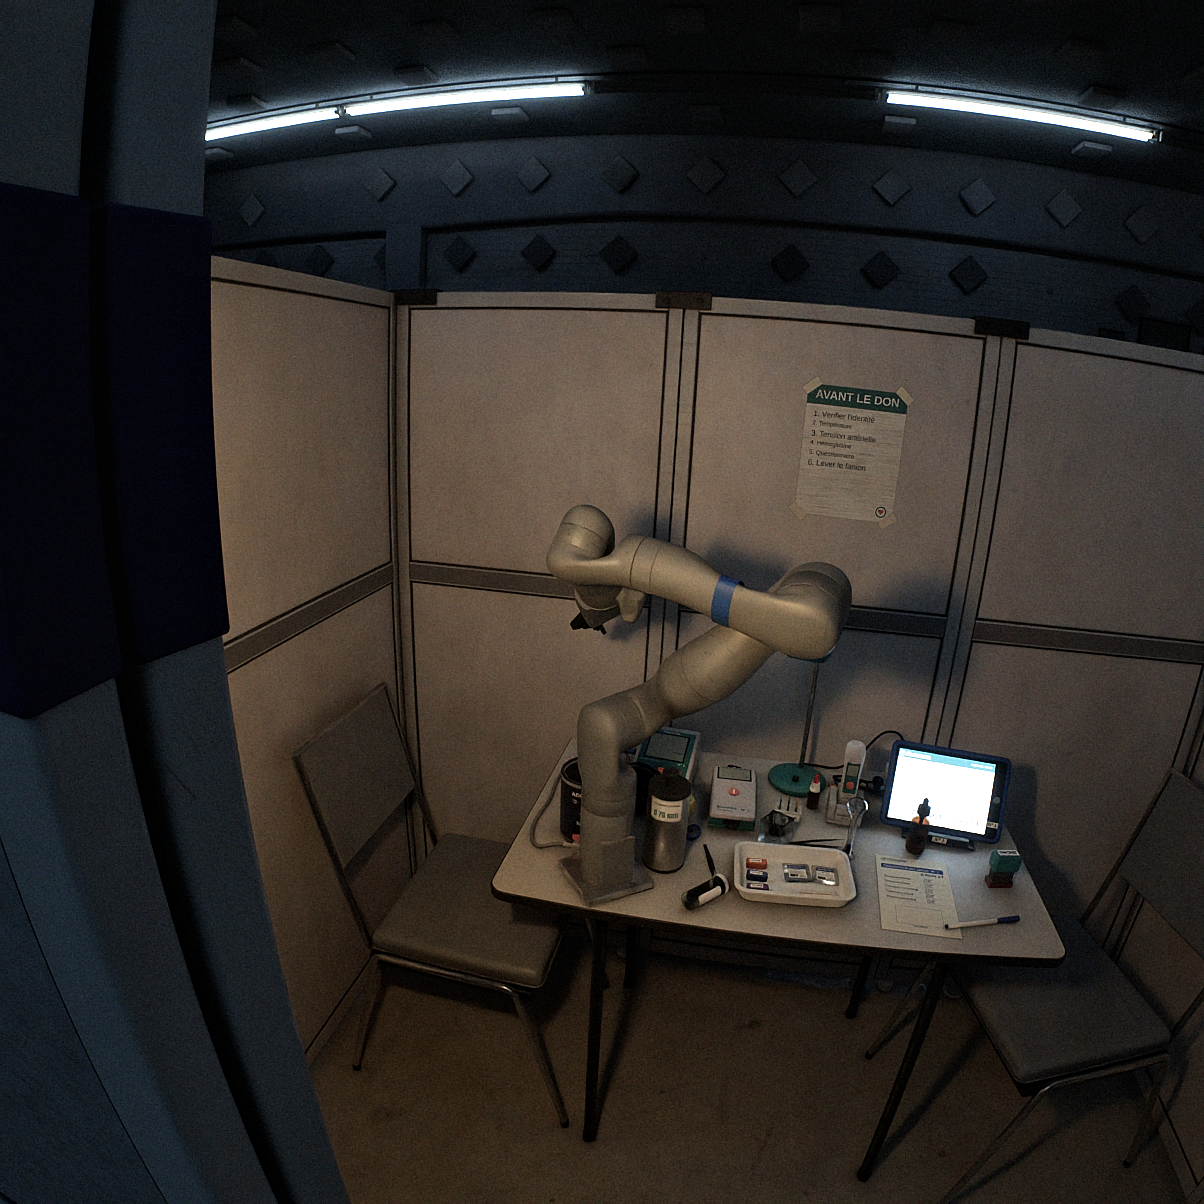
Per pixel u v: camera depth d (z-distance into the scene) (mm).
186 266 151
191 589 170
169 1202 187
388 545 1719
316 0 3861
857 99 5300
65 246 121
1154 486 1375
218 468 1095
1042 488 1430
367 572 1626
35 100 104
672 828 1203
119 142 128
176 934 174
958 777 1353
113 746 152
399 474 1697
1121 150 5212
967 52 4143
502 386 1600
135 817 159
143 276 141
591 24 4375
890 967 1809
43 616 129
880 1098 1480
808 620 793
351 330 1435
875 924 1106
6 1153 242
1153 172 5510
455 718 1852
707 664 937
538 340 1558
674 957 1959
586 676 1747
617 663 1723
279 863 1345
